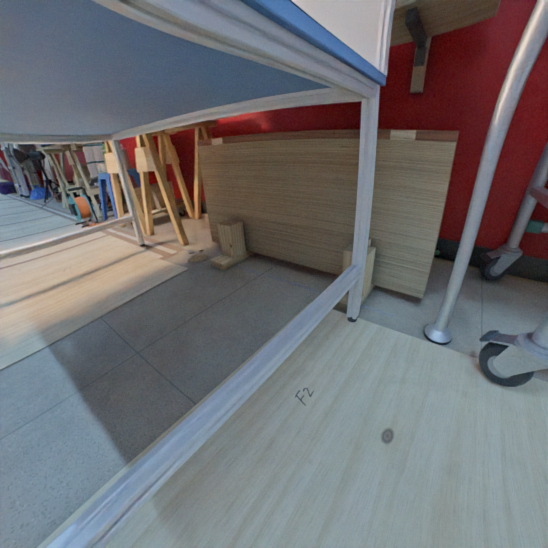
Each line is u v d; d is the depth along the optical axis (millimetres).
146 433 528
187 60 339
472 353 697
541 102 819
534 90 817
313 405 589
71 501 414
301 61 297
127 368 701
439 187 714
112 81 402
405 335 785
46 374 674
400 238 859
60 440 508
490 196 1023
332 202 951
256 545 357
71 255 1538
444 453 461
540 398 547
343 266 925
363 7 488
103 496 255
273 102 673
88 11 220
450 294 683
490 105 892
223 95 609
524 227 910
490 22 812
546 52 776
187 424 336
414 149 708
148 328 865
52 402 592
